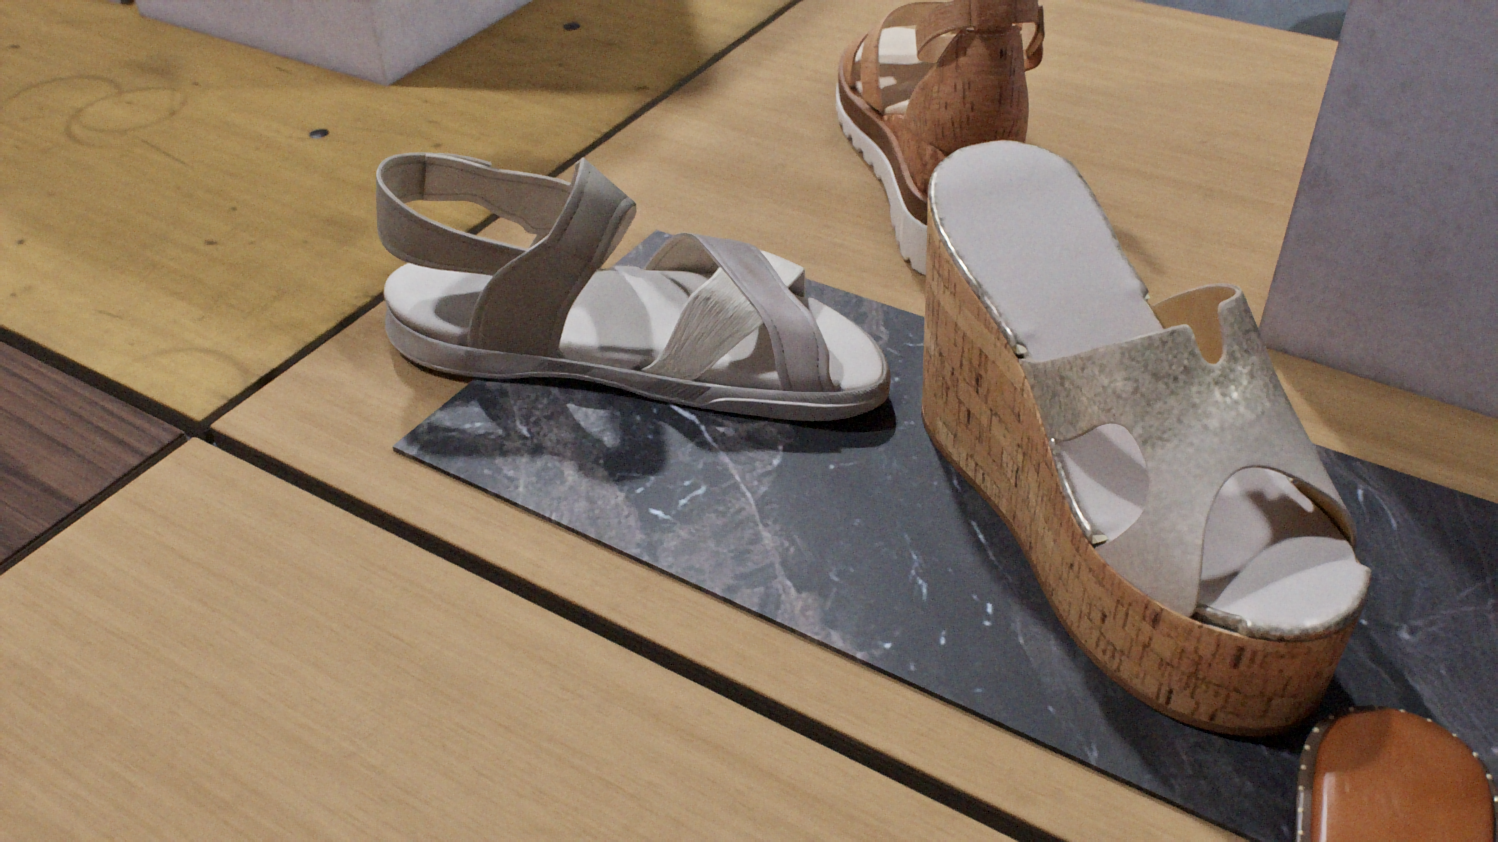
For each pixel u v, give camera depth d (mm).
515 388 657
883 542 570
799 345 611
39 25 1010
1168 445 464
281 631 545
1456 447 609
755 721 505
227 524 594
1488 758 480
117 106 905
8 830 478
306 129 872
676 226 770
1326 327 645
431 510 597
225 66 947
